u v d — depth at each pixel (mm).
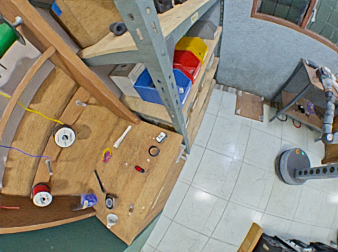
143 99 604
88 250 283
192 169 1273
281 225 717
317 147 851
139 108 606
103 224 505
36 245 145
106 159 620
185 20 223
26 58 185
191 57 560
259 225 769
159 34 166
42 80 274
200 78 585
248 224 864
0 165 167
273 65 864
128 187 542
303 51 514
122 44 205
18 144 229
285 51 649
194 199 1139
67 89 368
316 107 783
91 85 347
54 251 179
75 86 397
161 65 213
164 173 528
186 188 1208
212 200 1086
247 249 653
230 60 1141
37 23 101
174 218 1103
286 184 883
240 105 1384
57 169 412
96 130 591
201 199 1120
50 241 205
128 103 644
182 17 206
